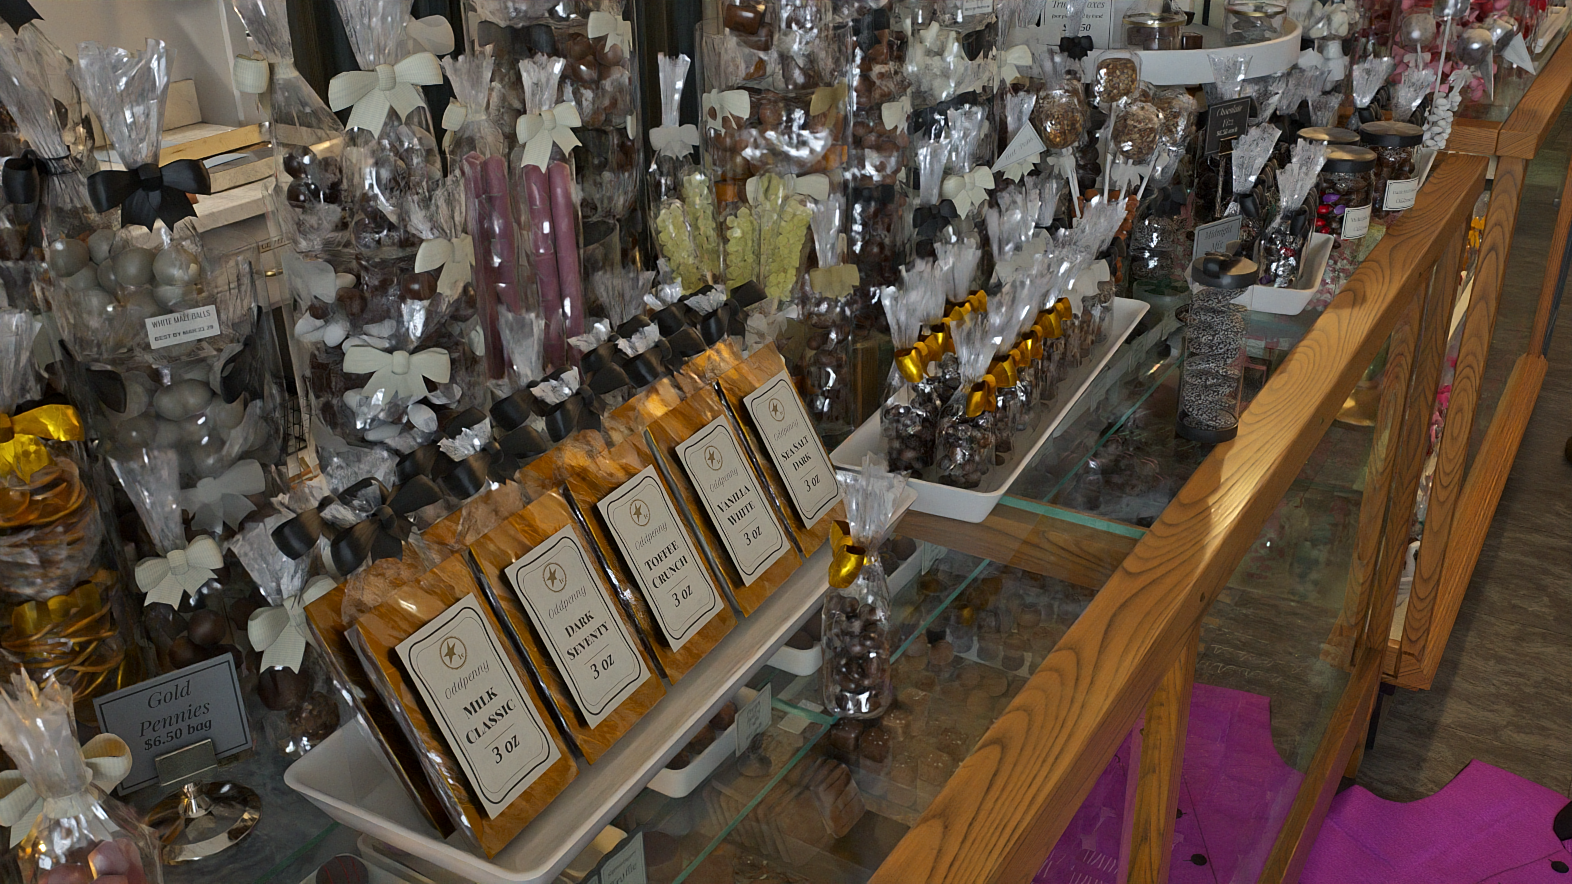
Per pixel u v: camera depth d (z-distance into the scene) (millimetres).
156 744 709
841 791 1453
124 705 692
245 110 2757
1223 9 1793
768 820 1402
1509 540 2951
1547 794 2225
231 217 2168
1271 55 1638
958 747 1473
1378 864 2090
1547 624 2667
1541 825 2162
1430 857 2106
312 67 2731
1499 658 2571
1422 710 2437
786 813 1397
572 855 694
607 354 878
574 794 746
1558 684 2496
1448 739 2364
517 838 716
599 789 749
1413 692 2484
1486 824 2166
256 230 2246
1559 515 3042
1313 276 1406
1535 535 2967
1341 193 1500
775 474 940
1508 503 3095
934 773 1444
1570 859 2091
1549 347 3889
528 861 701
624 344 894
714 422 901
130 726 698
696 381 952
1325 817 2190
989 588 1773
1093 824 1824
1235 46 1610
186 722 715
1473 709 2436
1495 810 2190
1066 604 1723
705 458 885
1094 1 1632
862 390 1794
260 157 2405
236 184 2243
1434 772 2289
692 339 889
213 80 2703
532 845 711
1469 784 2248
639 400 905
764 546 905
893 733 1512
